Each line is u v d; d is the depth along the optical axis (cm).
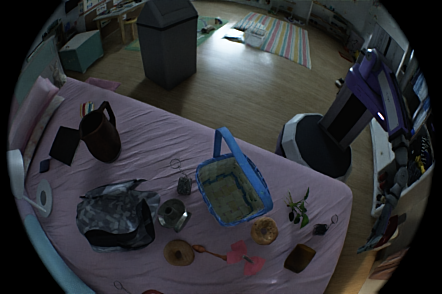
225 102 151.3
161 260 44.9
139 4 171.6
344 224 53.1
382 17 113.4
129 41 202.6
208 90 156.9
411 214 61.0
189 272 44.1
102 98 73.8
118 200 50.7
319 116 120.5
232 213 54.0
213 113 144.6
